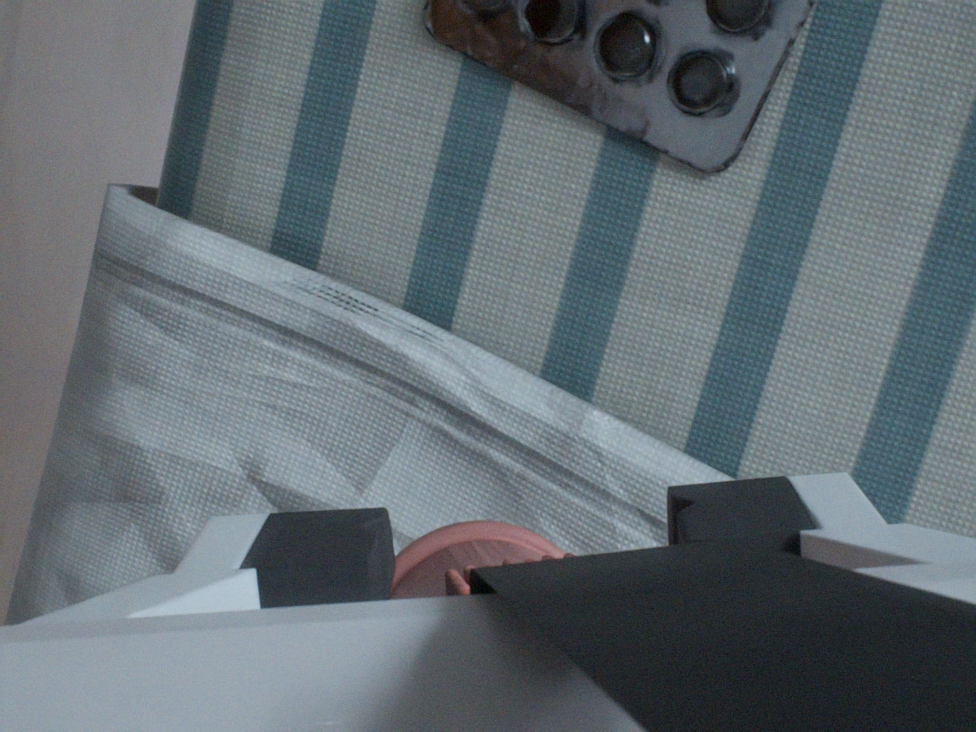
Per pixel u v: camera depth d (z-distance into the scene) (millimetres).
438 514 218
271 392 222
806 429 203
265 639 72
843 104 195
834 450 202
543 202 210
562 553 158
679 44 199
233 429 224
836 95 195
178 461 227
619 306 209
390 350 216
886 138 194
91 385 231
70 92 525
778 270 201
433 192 215
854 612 52
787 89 197
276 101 221
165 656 71
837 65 194
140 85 565
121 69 550
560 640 52
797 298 200
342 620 74
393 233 218
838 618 51
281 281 218
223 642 72
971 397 195
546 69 206
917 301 196
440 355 214
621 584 66
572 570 74
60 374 576
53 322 560
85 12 519
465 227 214
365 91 216
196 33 227
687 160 201
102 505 233
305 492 224
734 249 202
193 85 226
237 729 63
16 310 536
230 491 226
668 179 204
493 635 70
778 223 200
